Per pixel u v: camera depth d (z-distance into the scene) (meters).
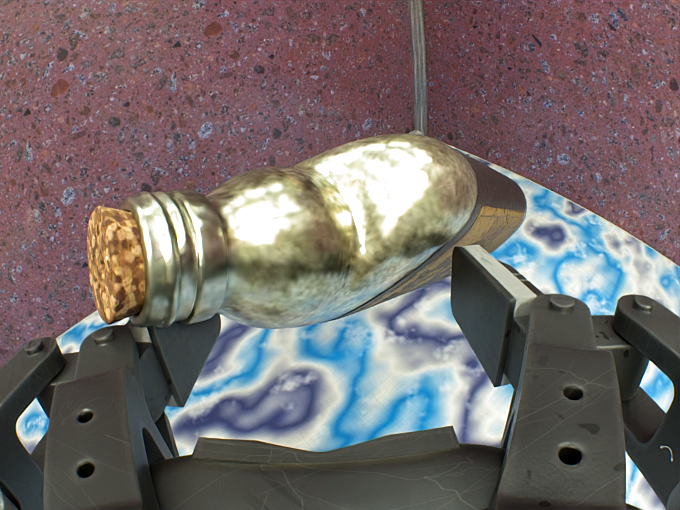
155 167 0.421
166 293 0.056
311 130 0.558
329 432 0.301
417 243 0.085
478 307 0.081
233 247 0.066
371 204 0.084
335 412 0.316
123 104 0.349
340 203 0.083
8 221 0.295
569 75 0.402
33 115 0.268
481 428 0.283
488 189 0.109
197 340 0.084
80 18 0.249
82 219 0.378
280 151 0.541
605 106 0.379
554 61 0.409
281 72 0.471
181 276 0.057
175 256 0.055
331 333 0.386
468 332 0.089
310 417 0.314
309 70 0.497
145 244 0.052
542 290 0.390
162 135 0.407
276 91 0.483
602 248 0.425
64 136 0.313
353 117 0.598
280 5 0.409
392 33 0.551
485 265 0.081
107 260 0.050
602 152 0.422
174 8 0.324
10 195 0.285
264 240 0.069
